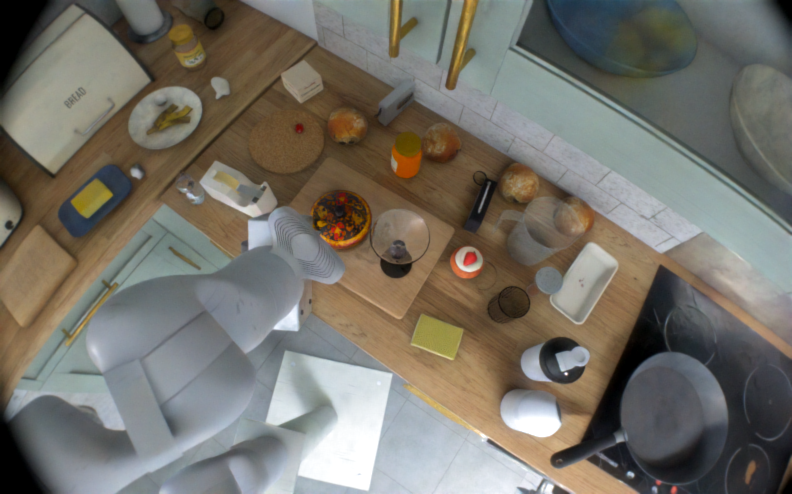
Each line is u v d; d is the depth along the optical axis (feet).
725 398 2.698
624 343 2.802
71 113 2.759
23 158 2.897
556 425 2.115
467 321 2.764
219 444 4.936
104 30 2.781
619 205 2.958
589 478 2.469
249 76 3.326
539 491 2.982
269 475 1.956
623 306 2.898
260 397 5.188
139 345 0.630
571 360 2.210
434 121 3.315
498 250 2.966
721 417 2.523
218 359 0.710
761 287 2.653
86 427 0.589
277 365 5.348
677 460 2.510
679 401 2.653
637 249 3.070
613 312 2.875
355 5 1.423
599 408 2.615
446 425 5.270
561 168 3.020
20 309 2.446
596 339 2.795
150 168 2.958
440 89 3.095
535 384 2.655
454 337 2.647
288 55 3.437
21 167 2.868
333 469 4.932
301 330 5.534
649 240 3.060
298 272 1.214
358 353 5.494
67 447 0.526
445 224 2.923
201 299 0.829
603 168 2.757
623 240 3.086
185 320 0.694
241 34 3.489
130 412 0.594
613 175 2.752
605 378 2.705
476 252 2.714
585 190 3.057
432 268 2.829
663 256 3.070
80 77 2.730
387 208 2.928
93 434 0.585
